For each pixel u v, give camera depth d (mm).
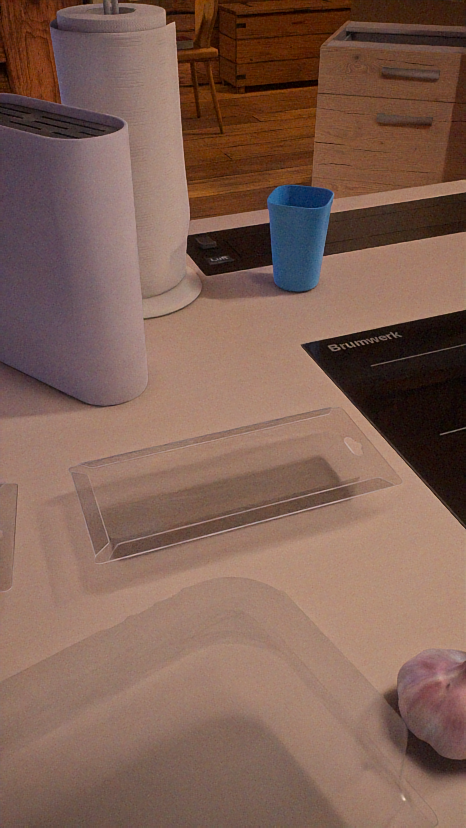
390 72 2384
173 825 360
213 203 3537
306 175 3856
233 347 718
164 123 692
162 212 734
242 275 844
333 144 2584
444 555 500
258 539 513
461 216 985
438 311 775
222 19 5160
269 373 681
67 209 535
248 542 510
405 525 523
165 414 630
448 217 982
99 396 632
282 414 630
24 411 634
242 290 815
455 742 365
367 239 924
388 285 823
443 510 535
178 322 758
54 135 537
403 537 514
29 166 534
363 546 507
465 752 367
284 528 521
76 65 645
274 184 3747
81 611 463
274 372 682
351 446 595
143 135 681
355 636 448
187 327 749
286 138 4383
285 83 5497
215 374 680
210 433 609
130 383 635
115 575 487
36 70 1540
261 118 4733
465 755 369
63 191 528
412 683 384
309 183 3757
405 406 638
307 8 5057
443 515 531
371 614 461
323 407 638
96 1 1498
